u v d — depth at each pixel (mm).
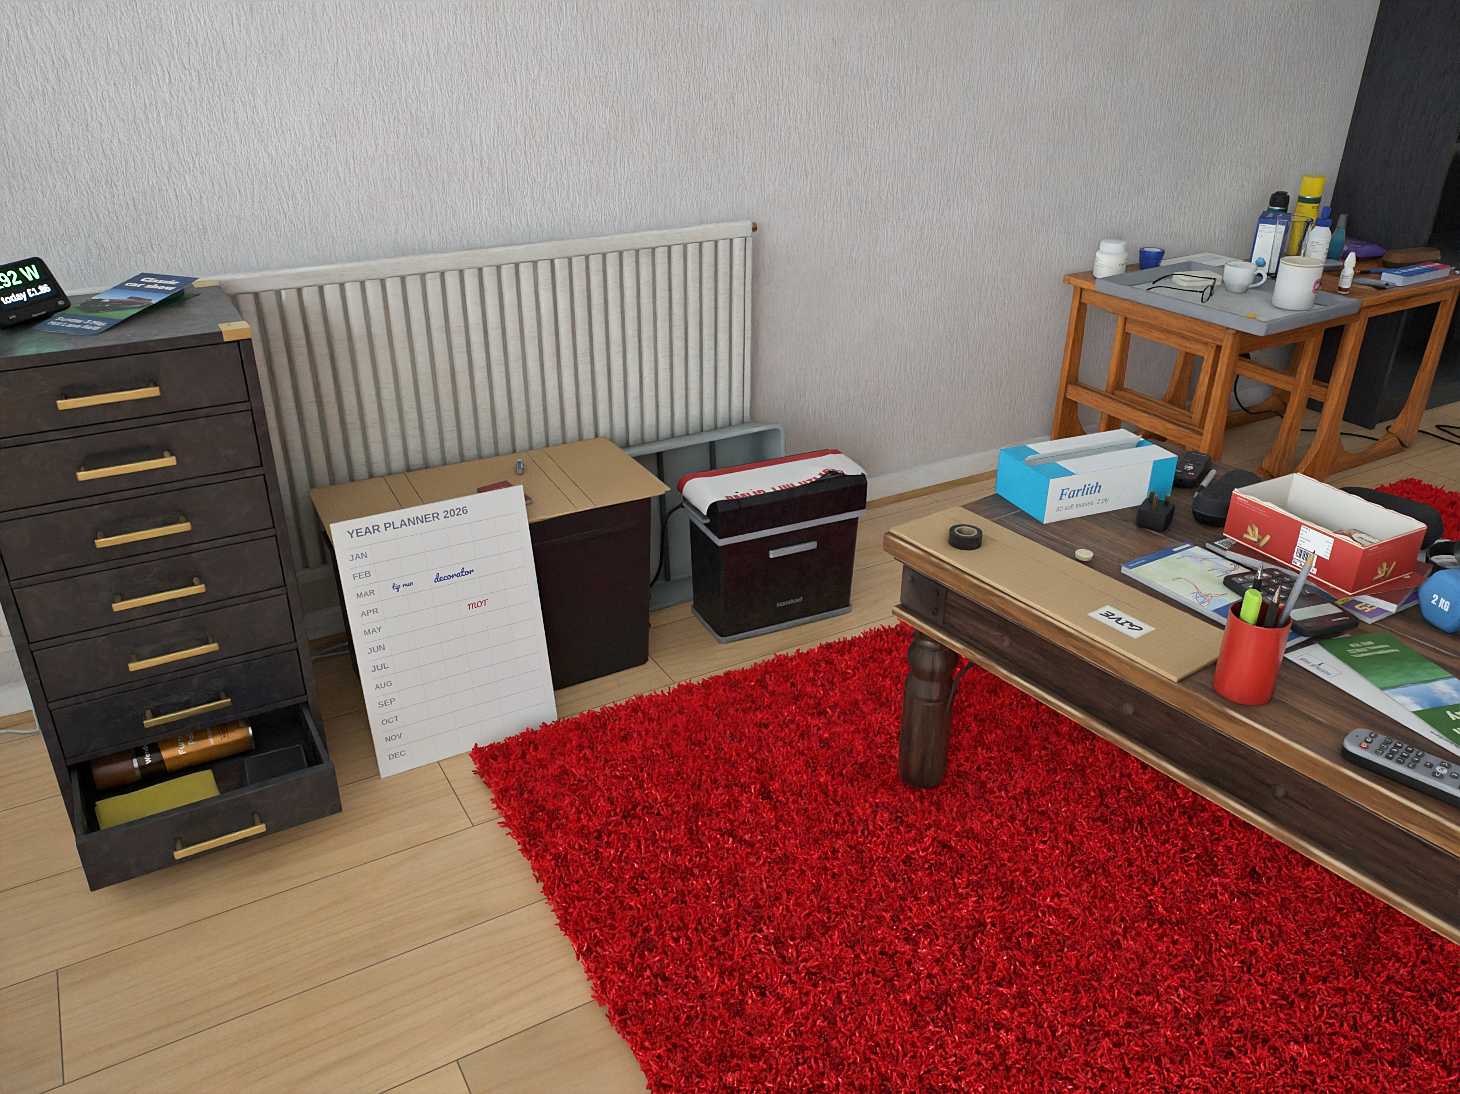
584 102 2026
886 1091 1298
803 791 1750
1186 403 3199
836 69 2249
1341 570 1433
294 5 1748
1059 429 2884
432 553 1779
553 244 2006
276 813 1619
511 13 1907
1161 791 1745
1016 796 1750
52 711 1592
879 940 1489
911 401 2692
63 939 1517
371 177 1898
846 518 2169
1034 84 2505
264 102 1778
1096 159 2682
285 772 1702
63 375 1436
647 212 2168
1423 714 1237
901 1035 1352
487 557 1824
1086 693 1432
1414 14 2885
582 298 2073
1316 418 3293
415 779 1814
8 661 1916
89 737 1632
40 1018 1406
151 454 1523
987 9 2369
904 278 2537
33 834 1698
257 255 1859
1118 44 2578
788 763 1809
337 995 1436
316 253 1902
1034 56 2476
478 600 1832
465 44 1890
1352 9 2911
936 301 2609
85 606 1559
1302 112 2971
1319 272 2386
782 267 2367
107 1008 1419
